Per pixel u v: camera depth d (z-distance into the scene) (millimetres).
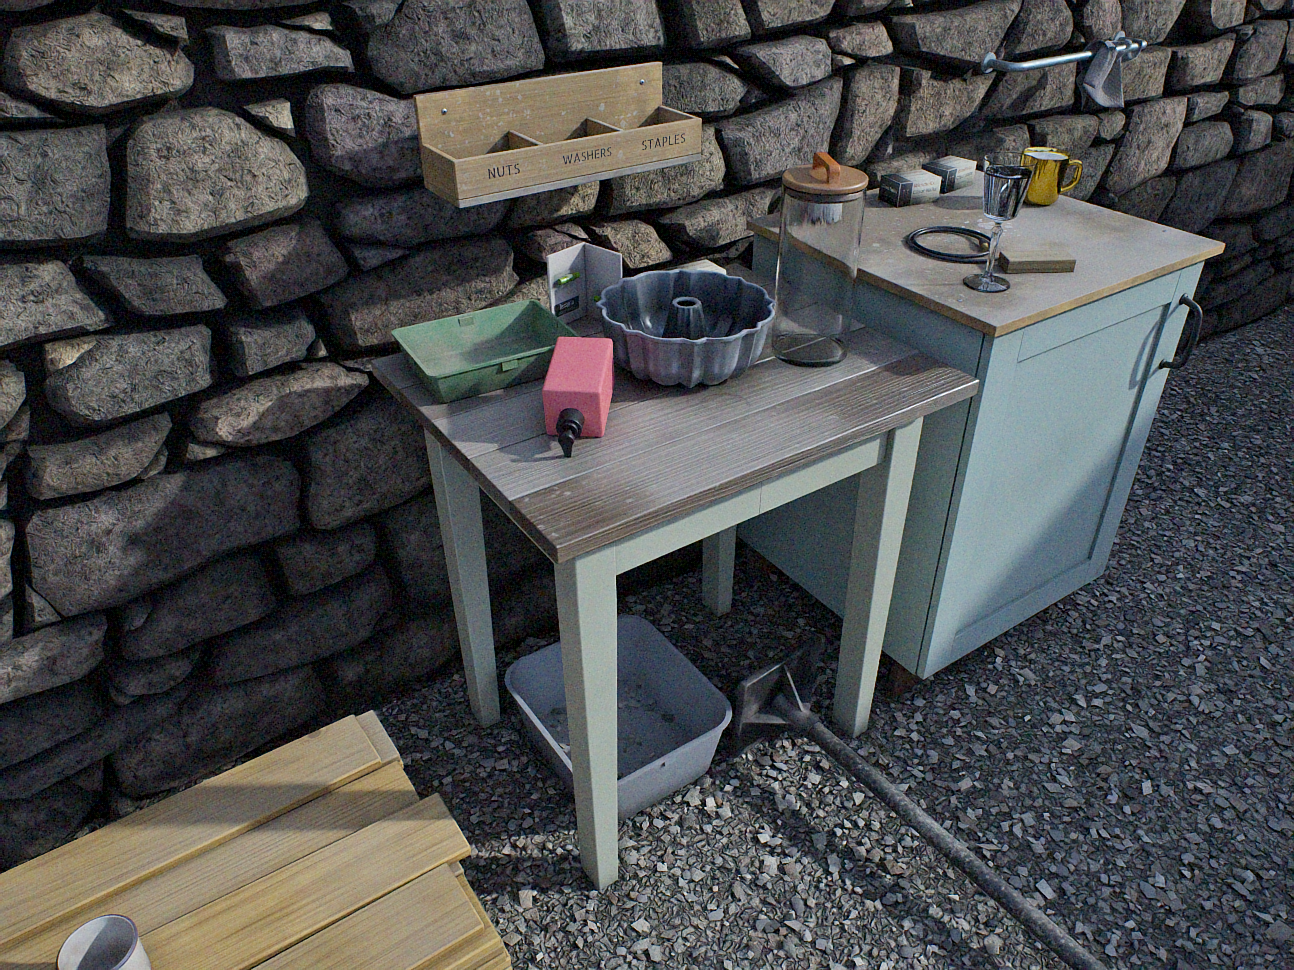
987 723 1884
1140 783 1768
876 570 1620
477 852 1650
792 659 1759
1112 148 2521
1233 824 1694
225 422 1490
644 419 1348
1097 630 2103
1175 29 2527
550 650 1862
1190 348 1739
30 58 1169
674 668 1862
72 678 1537
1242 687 1962
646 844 1662
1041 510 1812
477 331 1529
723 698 1753
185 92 1314
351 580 1802
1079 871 1618
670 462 1256
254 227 1451
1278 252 3343
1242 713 1904
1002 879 1514
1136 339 1716
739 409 1371
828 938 1522
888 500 1543
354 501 1702
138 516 1486
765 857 1635
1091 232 1740
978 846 1658
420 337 1487
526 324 1567
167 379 1425
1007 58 2139
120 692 1634
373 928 1333
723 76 1724
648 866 1626
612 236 1745
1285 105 2943
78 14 1201
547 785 1767
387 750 1616
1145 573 2269
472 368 1364
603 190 1738
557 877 1613
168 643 1599
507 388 1426
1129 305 1631
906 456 1514
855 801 1727
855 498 1832
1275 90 2853
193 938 1322
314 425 1641
